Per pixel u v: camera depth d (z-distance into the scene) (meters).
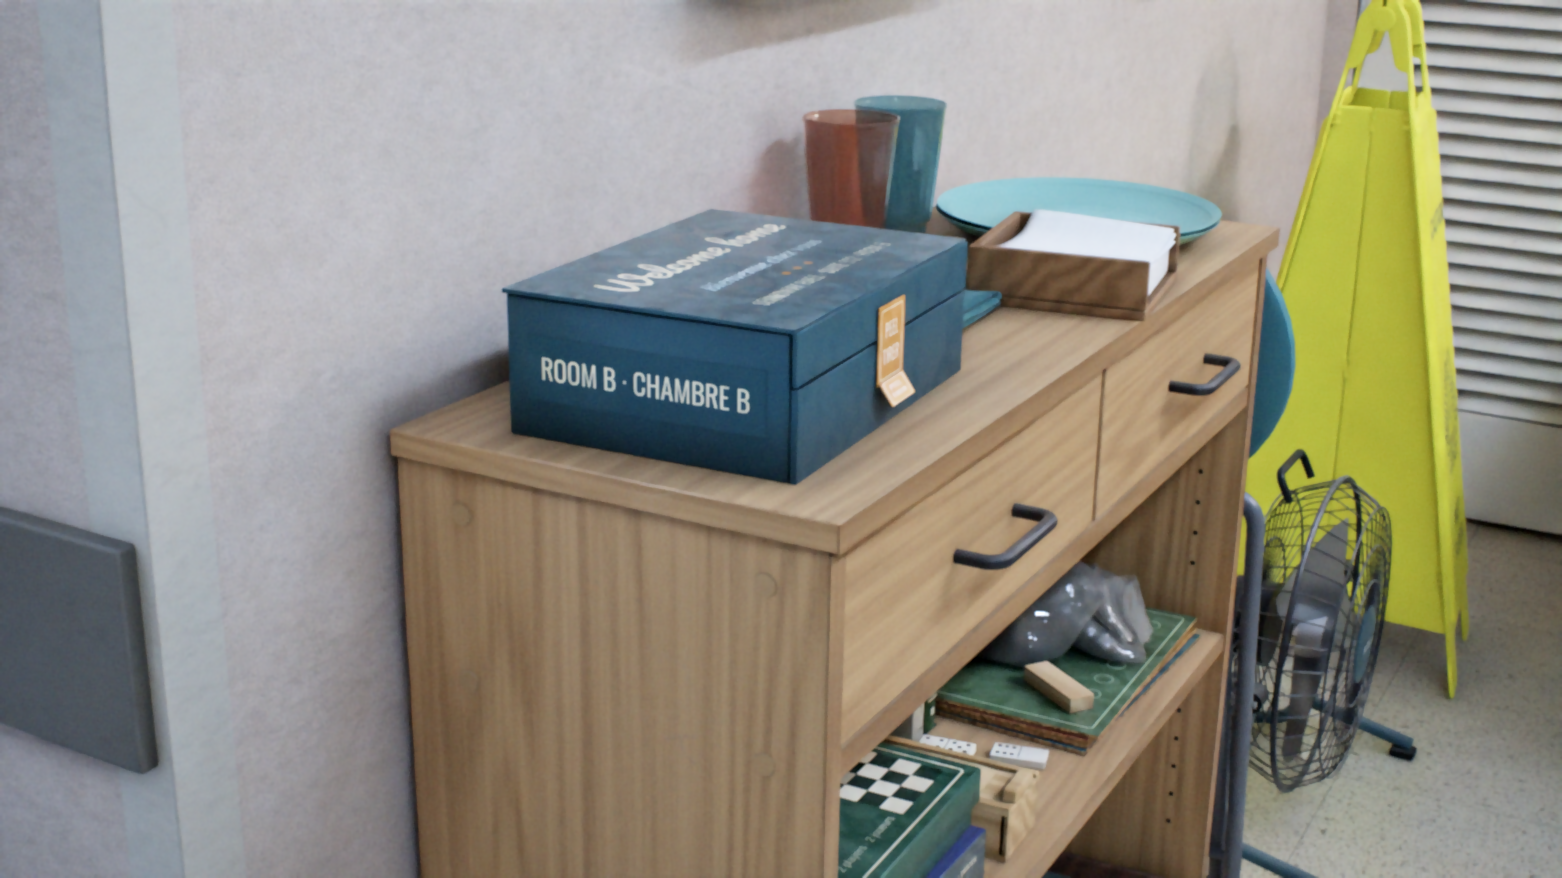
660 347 1.092
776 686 1.078
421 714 1.225
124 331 0.981
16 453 1.057
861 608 1.087
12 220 1.005
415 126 1.156
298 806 1.165
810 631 1.056
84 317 0.994
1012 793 1.460
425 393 1.208
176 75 0.978
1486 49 3.061
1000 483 1.251
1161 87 2.422
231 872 1.117
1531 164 3.075
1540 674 2.697
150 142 0.970
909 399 1.219
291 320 1.089
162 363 1.003
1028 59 2.009
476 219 1.225
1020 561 1.311
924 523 1.148
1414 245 2.487
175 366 1.012
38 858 1.155
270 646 1.118
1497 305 3.143
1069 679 1.698
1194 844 1.956
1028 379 1.282
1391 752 2.455
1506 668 2.716
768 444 1.078
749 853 1.122
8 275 1.019
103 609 1.032
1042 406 1.269
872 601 1.099
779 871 1.115
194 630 1.057
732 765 1.110
